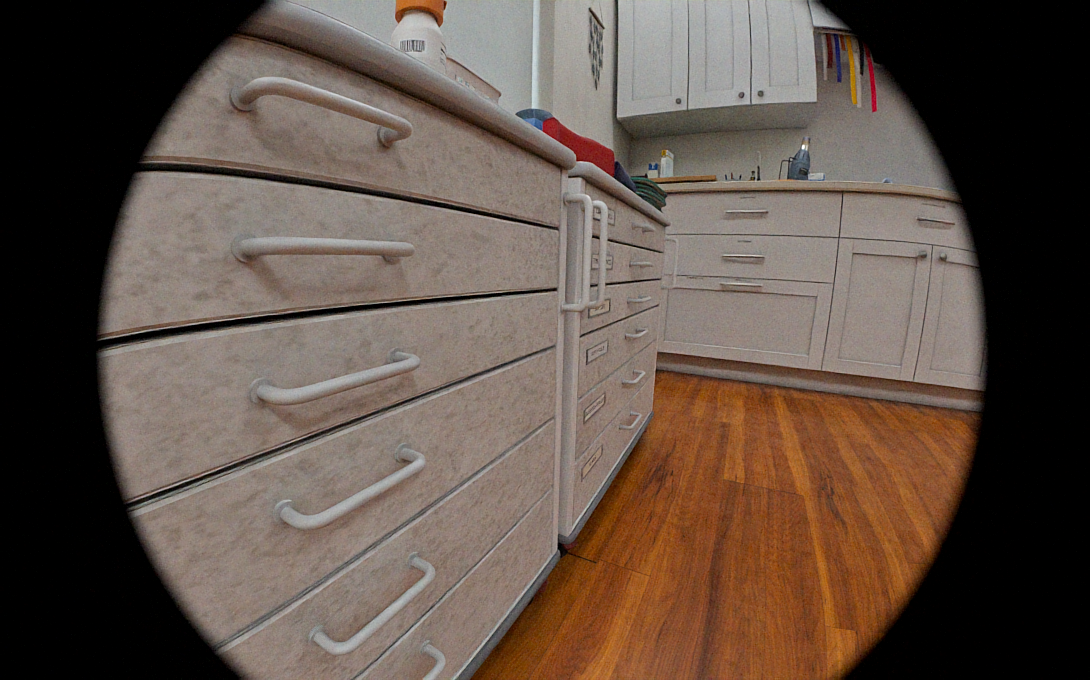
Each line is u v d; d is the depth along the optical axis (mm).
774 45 1607
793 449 1119
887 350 1462
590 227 463
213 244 163
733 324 1744
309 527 197
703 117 1934
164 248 144
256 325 188
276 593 205
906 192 1298
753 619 544
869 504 819
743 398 1587
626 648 509
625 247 731
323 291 218
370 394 257
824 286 1535
